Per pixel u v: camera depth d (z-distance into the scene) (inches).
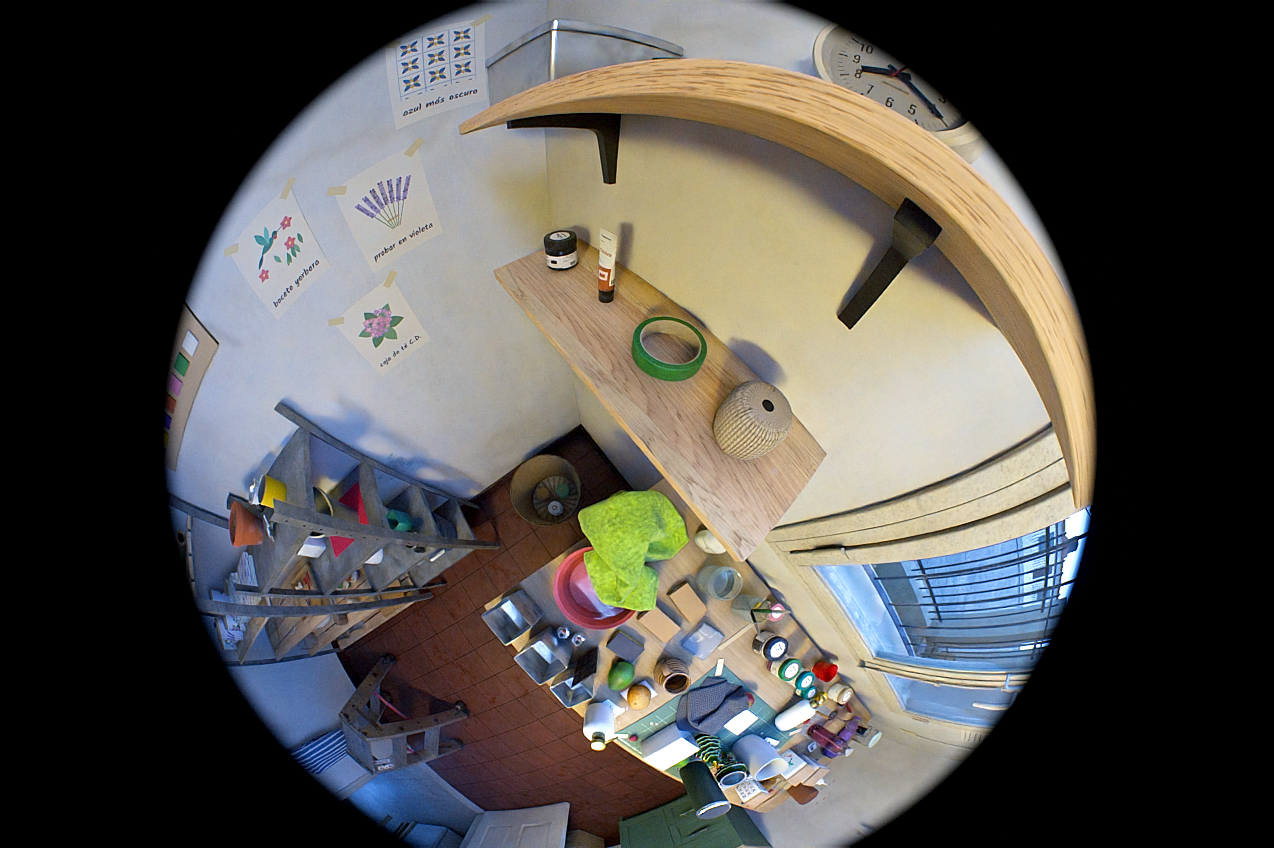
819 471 13.06
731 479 10.97
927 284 3.79
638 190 10.80
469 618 45.04
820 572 16.56
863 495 10.75
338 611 17.43
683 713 19.17
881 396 7.75
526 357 33.62
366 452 22.98
